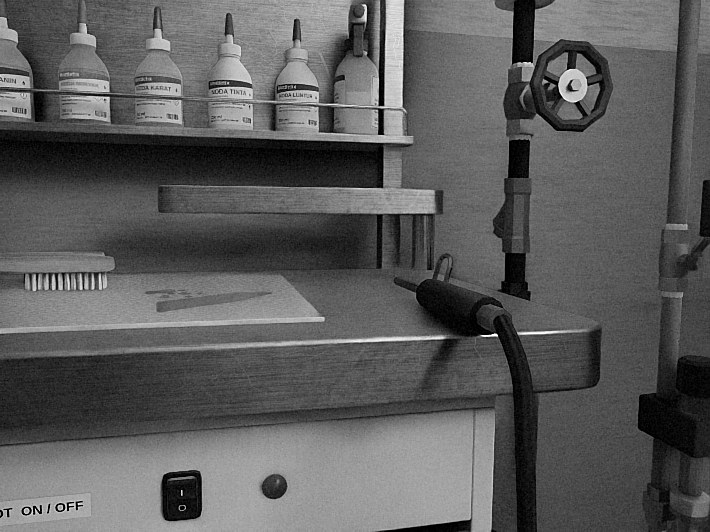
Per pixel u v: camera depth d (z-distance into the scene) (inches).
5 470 16.40
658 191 43.37
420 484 19.42
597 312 43.17
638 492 45.59
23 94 29.81
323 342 15.76
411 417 19.11
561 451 43.61
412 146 38.66
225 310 19.05
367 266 38.75
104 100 30.79
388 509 19.24
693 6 25.94
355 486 18.89
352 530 19.01
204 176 35.79
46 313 18.27
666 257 27.11
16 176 33.41
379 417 18.86
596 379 18.05
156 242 35.52
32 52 32.31
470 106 39.33
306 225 37.54
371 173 38.20
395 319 18.58
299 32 33.22
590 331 17.67
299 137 31.64
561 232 41.84
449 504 19.74
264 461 18.11
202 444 17.61
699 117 43.58
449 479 19.65
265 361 15.41
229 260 36.63
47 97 32.69
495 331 15.57
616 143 42.17
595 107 26.86
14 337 15.64
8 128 28.37
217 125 31.89
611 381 44.03
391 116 34.12
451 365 16.67
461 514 19.88
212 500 17.85
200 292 22.95
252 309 19.27
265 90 35.39
